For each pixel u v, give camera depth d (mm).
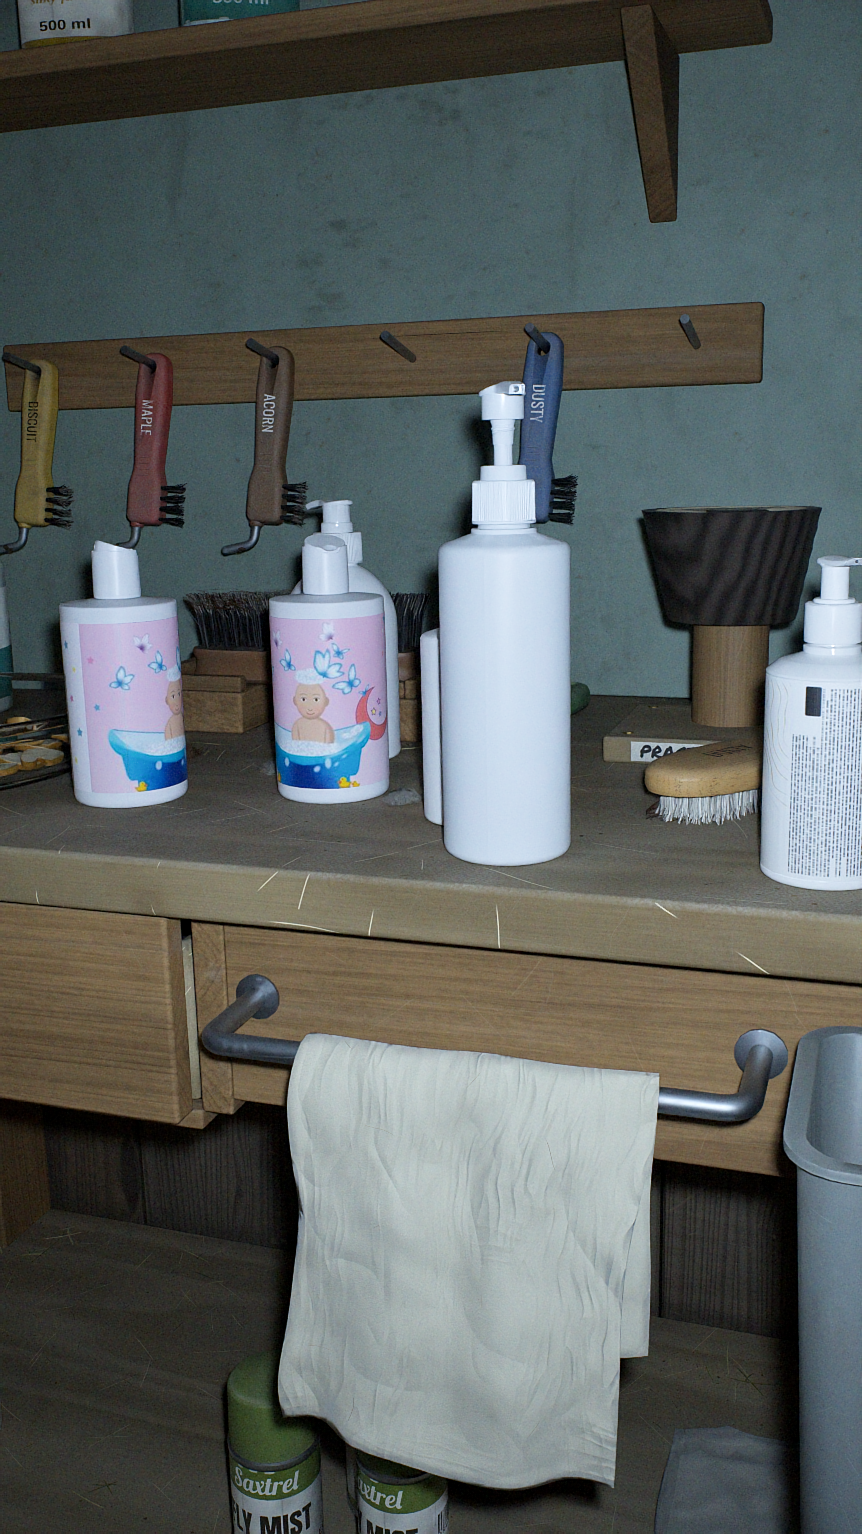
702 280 1059
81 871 718
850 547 1066
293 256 1161
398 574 1191
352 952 716
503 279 1108
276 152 1146
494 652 650
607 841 717
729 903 613
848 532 1064
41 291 1244
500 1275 631
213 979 747
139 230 1201
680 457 1093
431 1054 640
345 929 674
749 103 1022
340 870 676
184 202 1182
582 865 676
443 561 660
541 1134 616
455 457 1152
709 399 1076
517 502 652
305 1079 653
